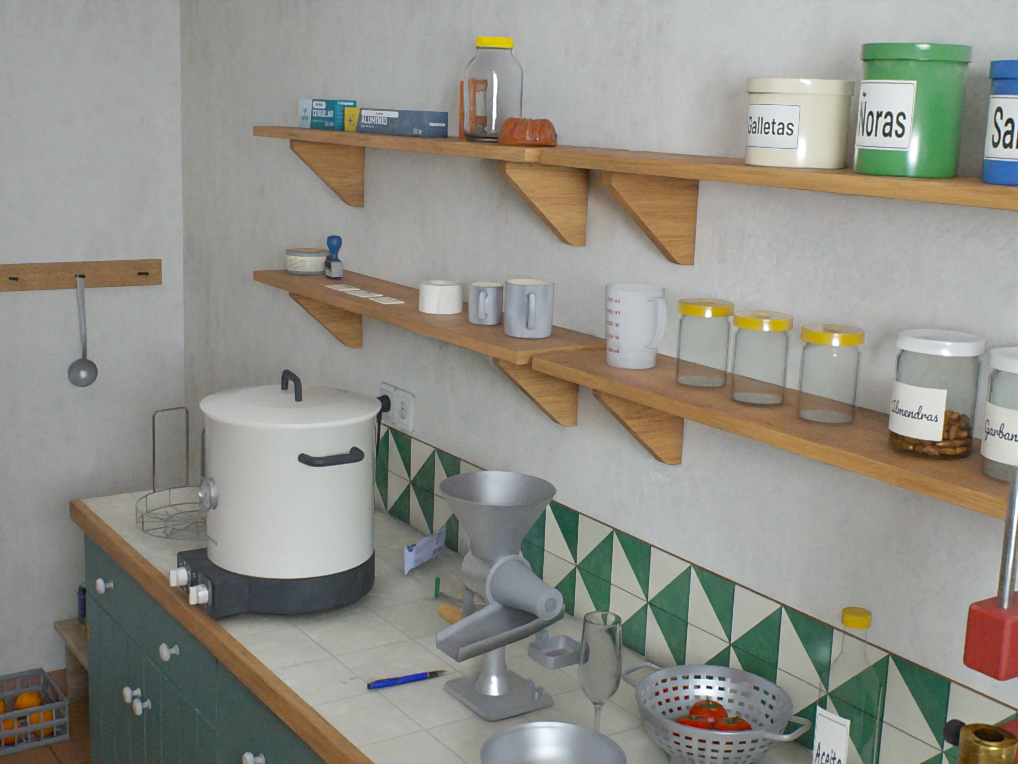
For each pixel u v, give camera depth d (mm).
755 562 2005
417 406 2831
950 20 1639
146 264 3860
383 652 2217
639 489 2224
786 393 1871
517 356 2117
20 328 3711
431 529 2808
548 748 1796
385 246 2892
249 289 3537
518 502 2081
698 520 2106
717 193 2009
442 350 2725
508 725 1973
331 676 2118
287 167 3277
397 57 2782
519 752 1784
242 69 3458
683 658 2152
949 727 1229
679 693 1953
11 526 3800
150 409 3967
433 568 2626
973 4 1610
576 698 2071
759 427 1674
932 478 1457
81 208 3744
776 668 1976
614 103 2197
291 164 3257
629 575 2253
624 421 2041
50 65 3626
